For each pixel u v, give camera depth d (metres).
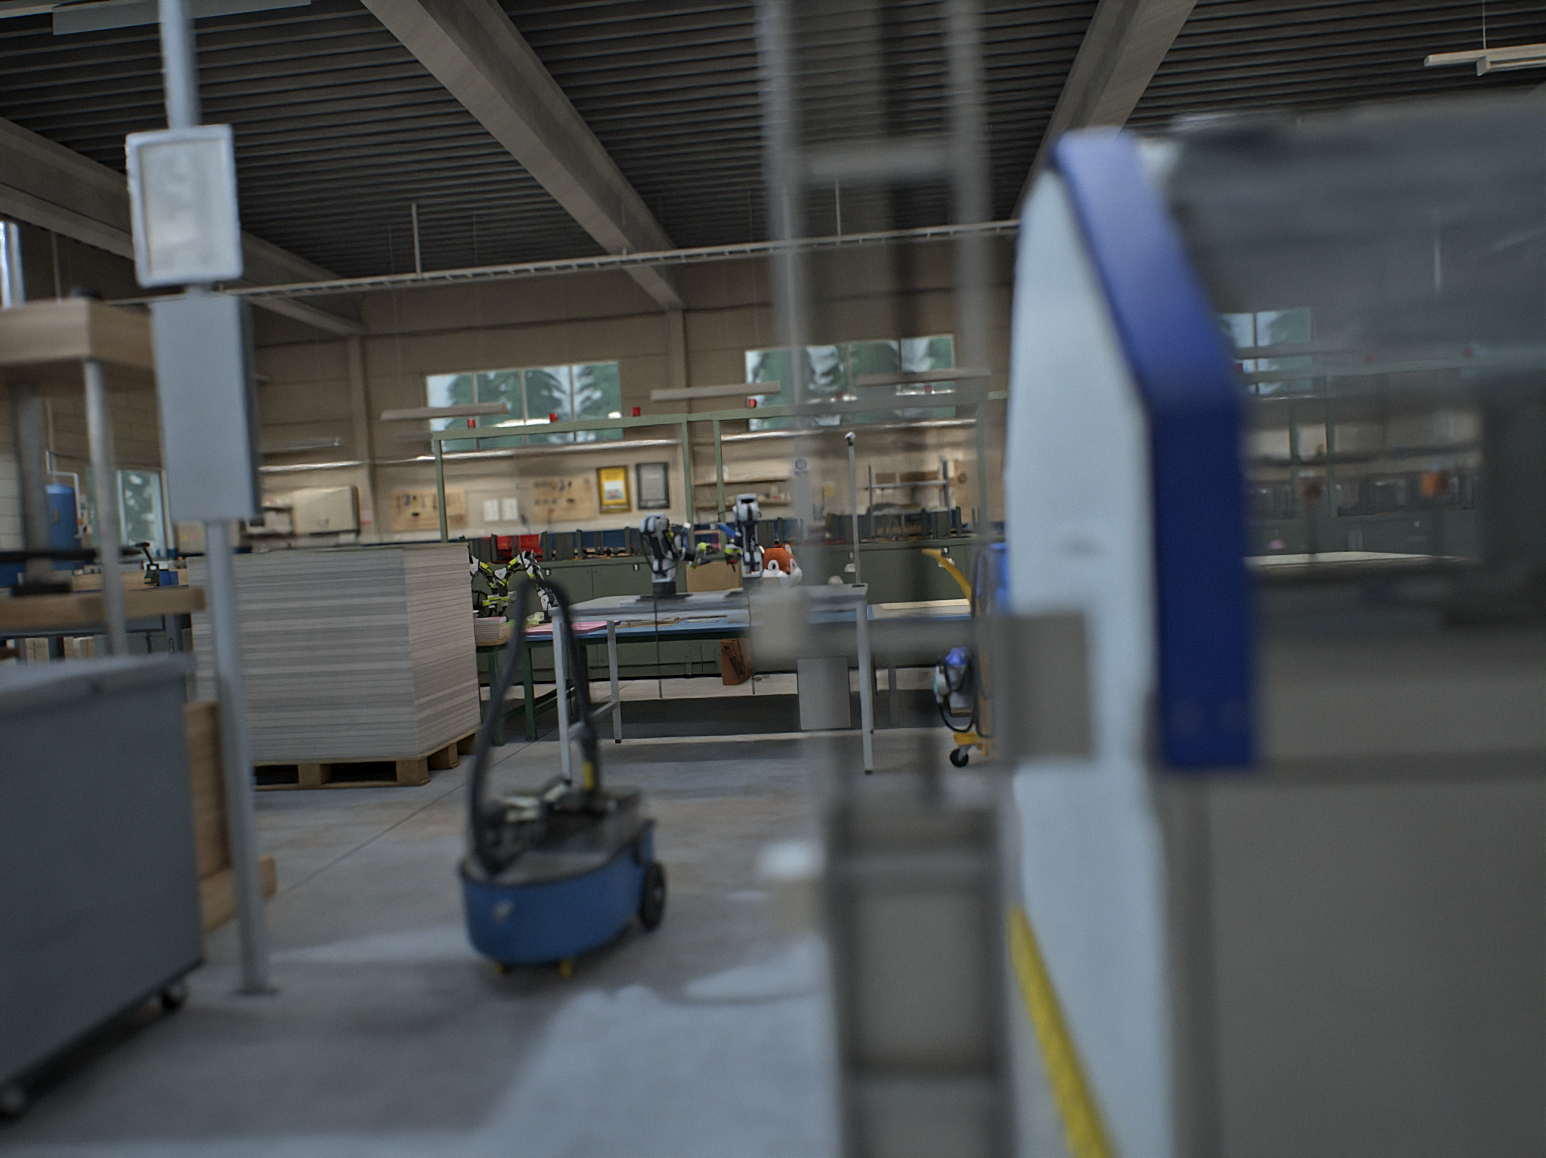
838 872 1.114
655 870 2.639
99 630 4.612
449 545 4.886
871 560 7.263
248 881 2.361
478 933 2.330
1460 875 1.035
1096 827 1.426
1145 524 1.074
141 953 2.149
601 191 10.610
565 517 14.989
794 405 1.076
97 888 2.041
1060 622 1.114
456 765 4.804
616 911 2.414
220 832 2.984
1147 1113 1.208
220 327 2.296
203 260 2.292
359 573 4.436
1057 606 1.113
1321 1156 1.064
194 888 2.321
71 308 2.485
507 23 7.689
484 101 7.539
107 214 10.227
